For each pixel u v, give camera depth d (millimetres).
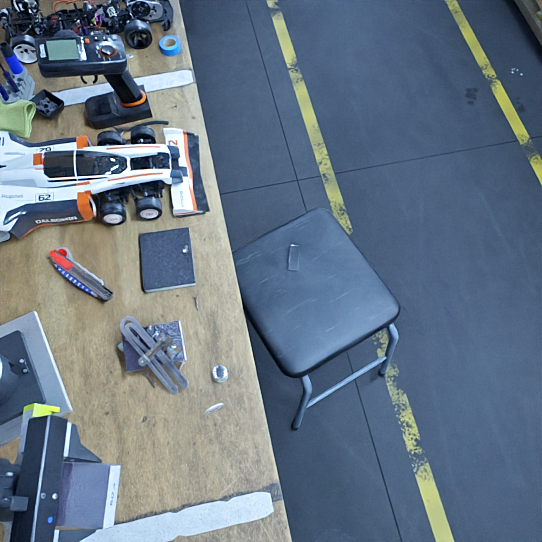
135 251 1013
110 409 886
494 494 1529
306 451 1579
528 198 1963
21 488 490
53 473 498
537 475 1551
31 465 496
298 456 1573
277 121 2119
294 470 1557
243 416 881
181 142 1111
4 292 977
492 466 1561
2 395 842
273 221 1920
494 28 2346
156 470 844
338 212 1936
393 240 1887
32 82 1182
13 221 966
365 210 1941
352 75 2226
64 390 892
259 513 817
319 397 1444
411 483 1541
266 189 1980
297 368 1234
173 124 1146
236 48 2293
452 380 1671
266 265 1345
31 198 986
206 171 1093
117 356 925
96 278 972
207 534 805
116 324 950
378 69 2240
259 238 1384
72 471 628
